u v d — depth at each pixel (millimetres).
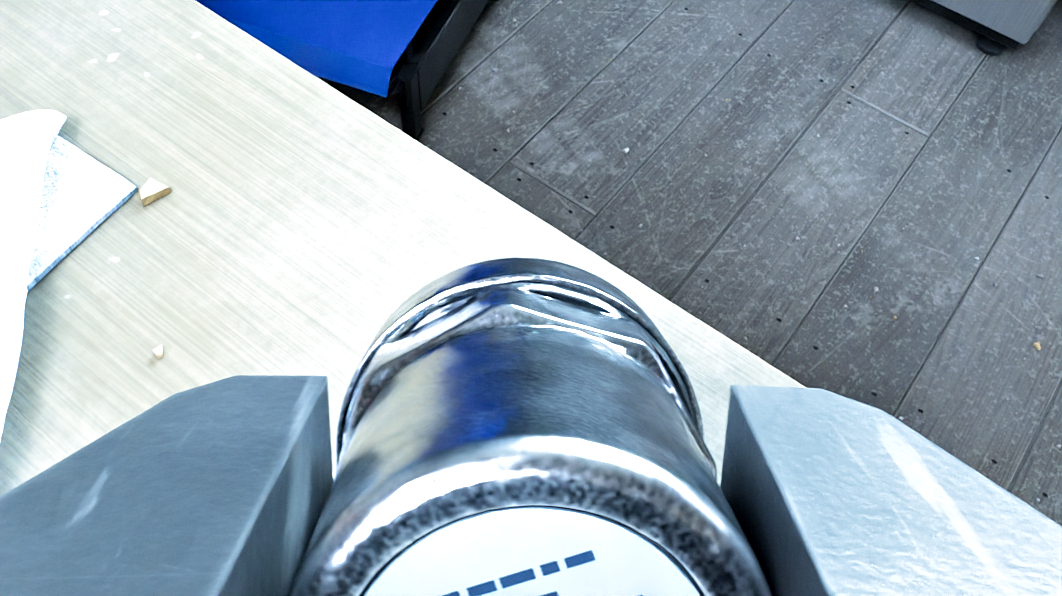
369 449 86
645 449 77
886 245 1149
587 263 242
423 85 1159
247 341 225
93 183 245
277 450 84
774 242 1144
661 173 1195
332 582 73
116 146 255
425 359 105
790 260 1130
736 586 74
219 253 238
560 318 110
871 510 78
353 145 260
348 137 261
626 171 1195
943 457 87
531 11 1349
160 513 74
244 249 239
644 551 75
